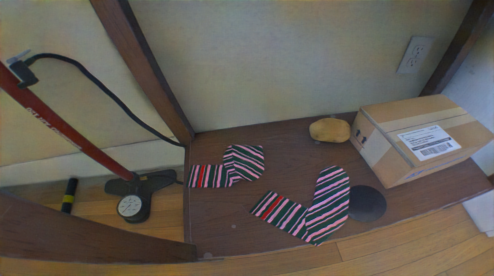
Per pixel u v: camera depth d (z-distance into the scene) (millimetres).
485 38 285
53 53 252
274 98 448
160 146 511
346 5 272
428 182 325
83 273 372
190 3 243
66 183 583
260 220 310
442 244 371
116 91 355
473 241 357
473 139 266
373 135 329
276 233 293
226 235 295
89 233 105
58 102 340
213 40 305
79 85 321
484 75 320
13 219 61
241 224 307
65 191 559
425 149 262
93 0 169
